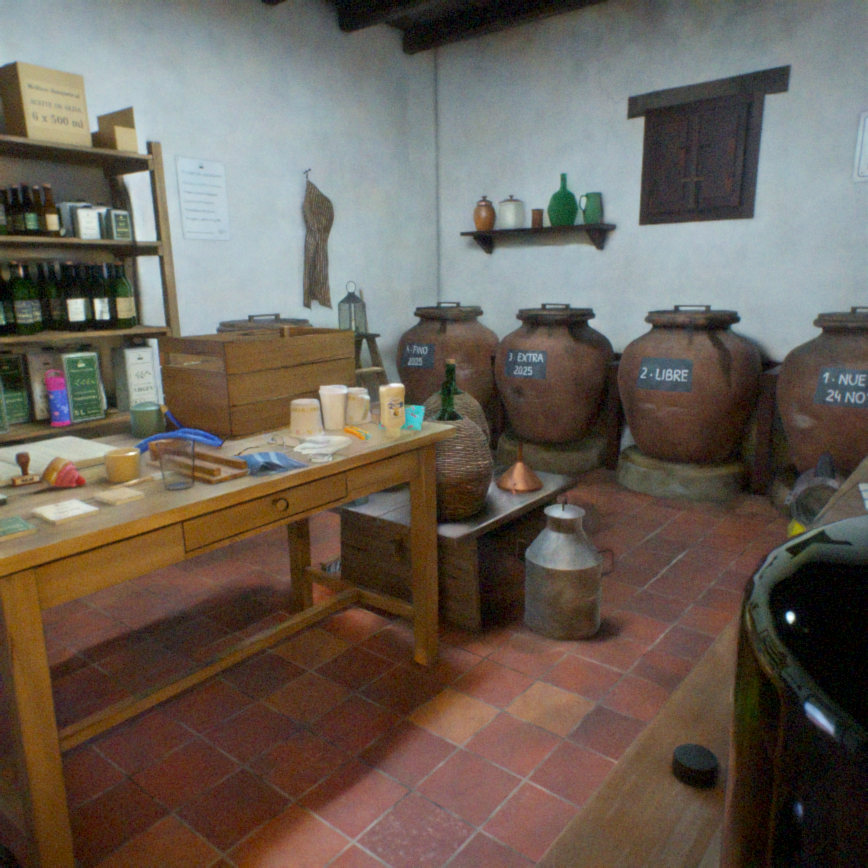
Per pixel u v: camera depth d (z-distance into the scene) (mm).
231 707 2071
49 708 1328
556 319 4282
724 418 3771
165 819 1656
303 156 4441
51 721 1334
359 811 1665
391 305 5243
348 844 1571
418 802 1689
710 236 4283
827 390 3295
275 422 2097
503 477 2786
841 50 3725
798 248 4003
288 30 4243
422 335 4838
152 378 3471
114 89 3504
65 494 1524
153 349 3825
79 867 1532
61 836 1381
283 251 4415
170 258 3386
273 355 2060
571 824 490
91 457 1754
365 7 4375
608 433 4408
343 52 4589
